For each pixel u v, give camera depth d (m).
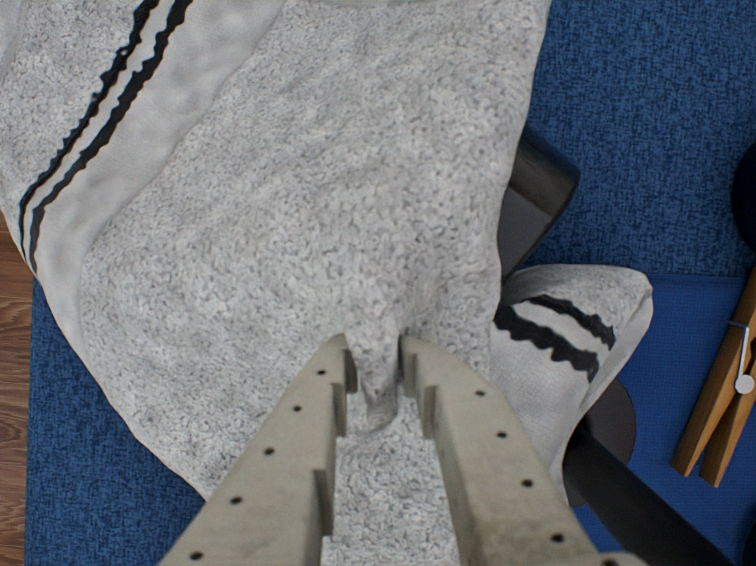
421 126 0.127
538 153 0.151
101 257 0.160
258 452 0.098
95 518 0.212
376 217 0.118
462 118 0.123
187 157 0.174
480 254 0.125
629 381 0.211
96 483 0.211
